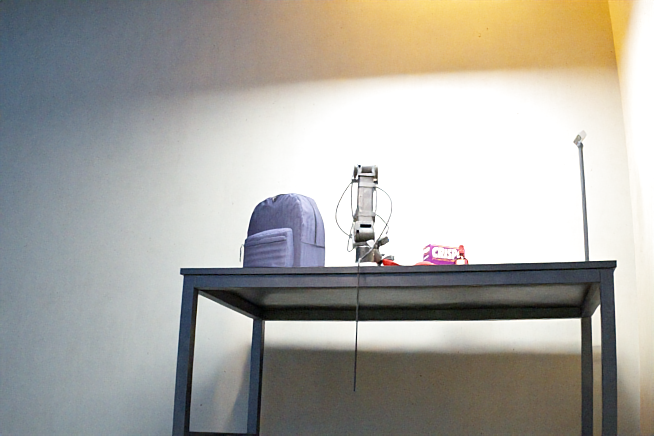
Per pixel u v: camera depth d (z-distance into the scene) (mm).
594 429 2796
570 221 3063
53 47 3978
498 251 3097
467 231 3151
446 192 3222
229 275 2432
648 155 2602
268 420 3102
